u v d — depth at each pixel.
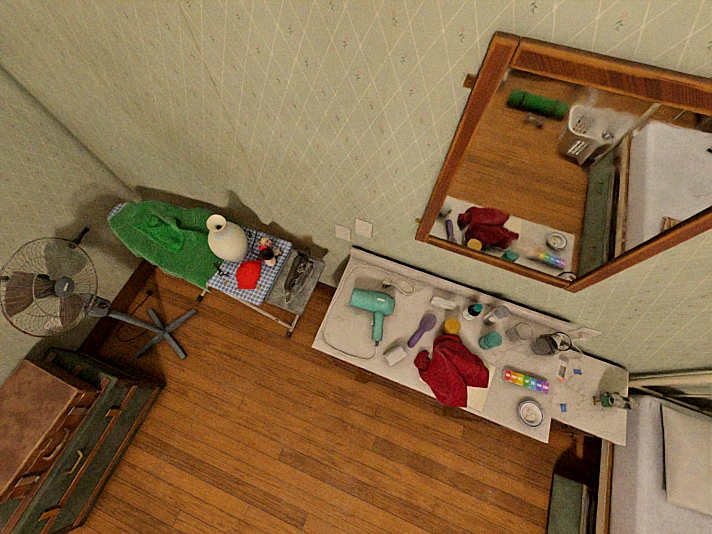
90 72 1.091
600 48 0.515
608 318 1.236
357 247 1.524
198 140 1.215
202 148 1.255
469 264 1.271
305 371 2.172
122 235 1.585
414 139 0.820
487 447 1.990
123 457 1.969
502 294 1.391
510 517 1.848
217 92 0.942
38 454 1.444
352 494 1.893
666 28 0.466
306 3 0.624
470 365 1.280
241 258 1.484
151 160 1.531
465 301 1.454
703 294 0.924
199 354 2.217
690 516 1.340
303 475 1.931
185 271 1.506
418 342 1.380
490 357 1.355
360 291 1.378
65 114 1.444
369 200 1.139
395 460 1.962
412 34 0.602
